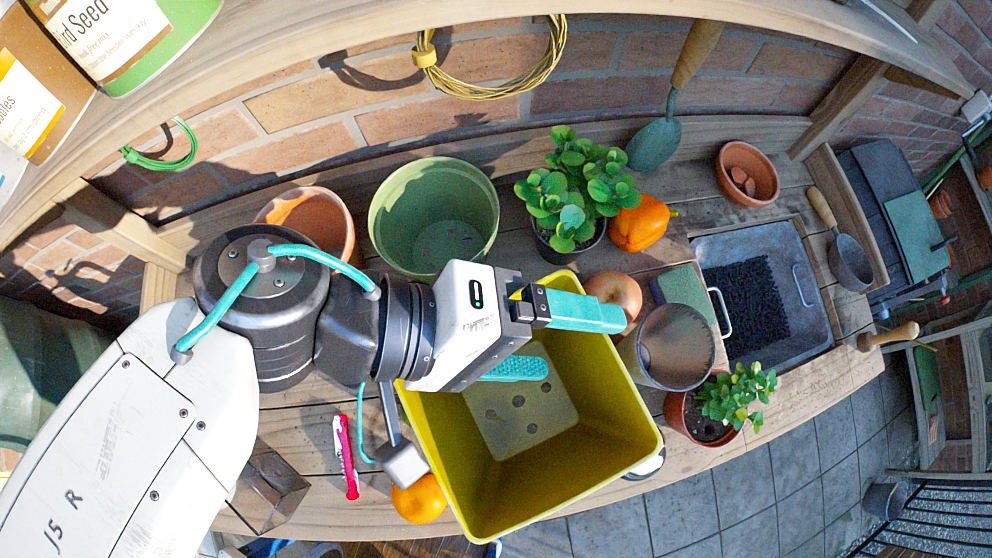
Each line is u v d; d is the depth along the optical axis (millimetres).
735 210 530
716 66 398
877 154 534
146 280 433
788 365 463
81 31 73
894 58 150
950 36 218
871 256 435
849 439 1122
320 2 132
